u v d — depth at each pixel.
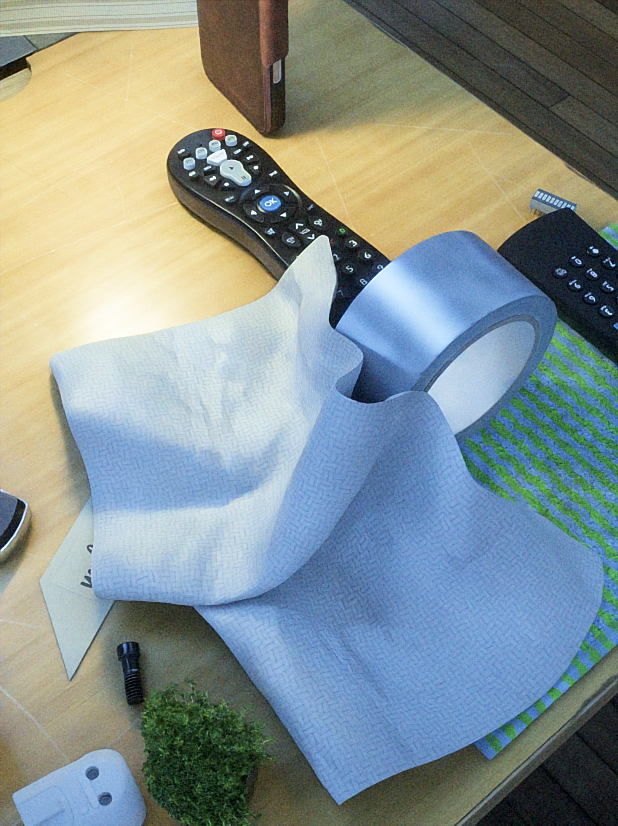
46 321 0.610
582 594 0.503
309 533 0.469
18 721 0.481
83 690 0.489
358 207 0.663
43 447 0.562
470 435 0.561
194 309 0.616
